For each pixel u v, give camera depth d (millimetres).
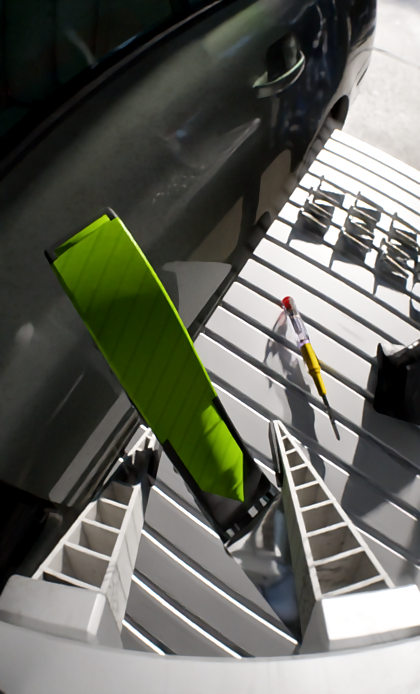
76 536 91
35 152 292
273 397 384
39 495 411
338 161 545
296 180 784
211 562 320
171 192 417
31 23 956
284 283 444
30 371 335
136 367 106
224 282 679
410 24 2913
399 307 424
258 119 515
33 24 953
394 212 477
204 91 407
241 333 418
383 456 350
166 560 322
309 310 426
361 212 481
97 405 454
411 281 440
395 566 303
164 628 295
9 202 284
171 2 369
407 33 2742
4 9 965
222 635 300
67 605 65
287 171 706
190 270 525
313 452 358
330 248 476
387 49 2467
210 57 403
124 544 89
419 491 331
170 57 367
